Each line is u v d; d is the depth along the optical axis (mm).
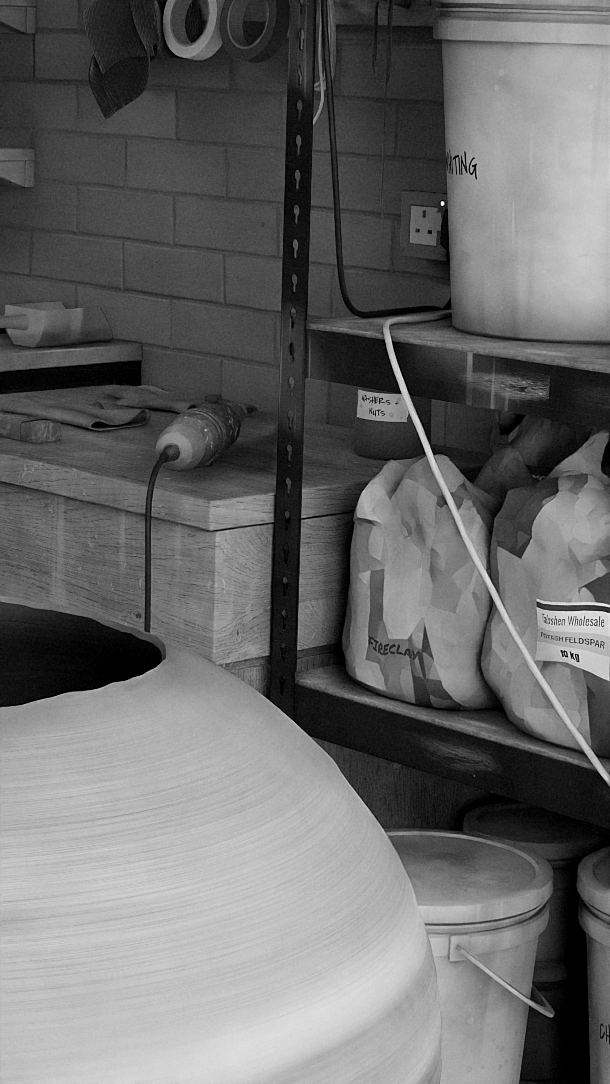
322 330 2955
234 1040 1263
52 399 3721
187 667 1444
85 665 1623
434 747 2896
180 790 1320
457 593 2870
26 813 1271
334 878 1362
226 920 1287
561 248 2827
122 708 1350
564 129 2795
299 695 3047
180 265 3882
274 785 1373
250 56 3596
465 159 2867
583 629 2741
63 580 3209
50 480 3186
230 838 1316
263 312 3762
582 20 2764
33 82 4088
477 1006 2928
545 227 2825
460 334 2912
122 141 3948
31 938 1234
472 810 3291
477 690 2897
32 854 1257
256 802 1350
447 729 2878
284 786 1380
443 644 2880
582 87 2782
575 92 2784
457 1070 2940
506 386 2761
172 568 3056
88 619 1544
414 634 2898
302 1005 1297
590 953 2999
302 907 1326
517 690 2809
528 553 2795
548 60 2780
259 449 3341
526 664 2809
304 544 3087
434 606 2882
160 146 3886
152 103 3889
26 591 3265
